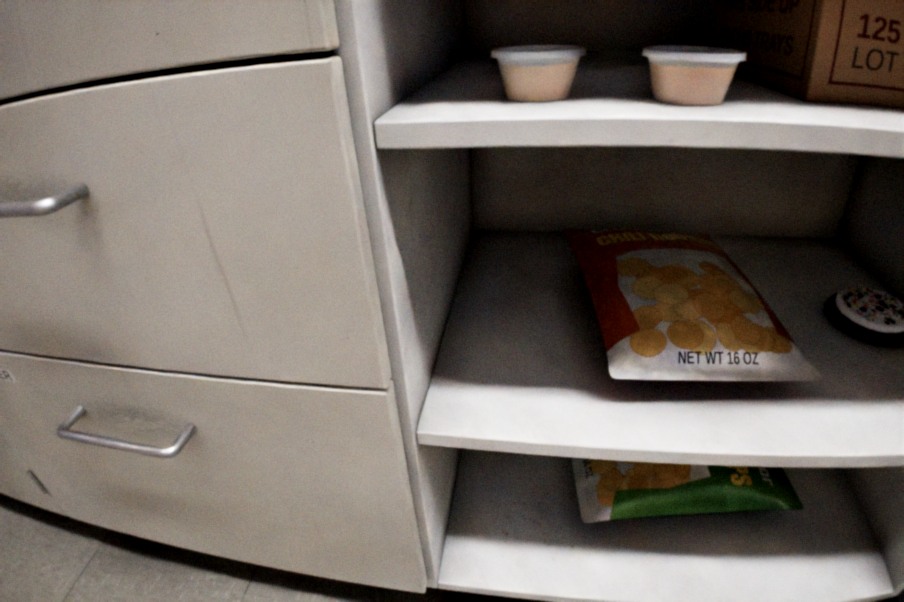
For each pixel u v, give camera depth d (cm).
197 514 55.3
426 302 46.4
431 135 28.9
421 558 53.4
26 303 40.4
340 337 35.7
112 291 37.3
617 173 72.7
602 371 49.0
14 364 46.2
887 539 52.6
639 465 62.6
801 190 68.9
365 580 56.7
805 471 66.6
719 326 44.0
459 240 66.8
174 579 69.6
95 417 48.1
